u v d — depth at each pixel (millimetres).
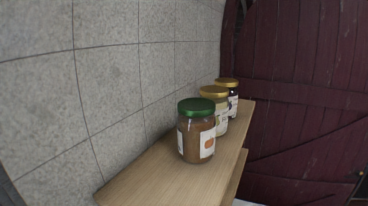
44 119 175
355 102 790
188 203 267
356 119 826
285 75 907
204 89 473
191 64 607
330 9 732
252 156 1108
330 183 957
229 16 870
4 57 114
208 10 680
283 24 837
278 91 924
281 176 1078
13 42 122
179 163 372
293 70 886
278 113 977
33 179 150
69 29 195
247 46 931
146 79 389
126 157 347
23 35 133
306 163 999
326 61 813
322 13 753
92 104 256
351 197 1463
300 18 800
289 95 910
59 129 198
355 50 740
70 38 200
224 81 569
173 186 304
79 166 232
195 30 596
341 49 768
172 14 445
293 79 899
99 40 251
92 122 258
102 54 263
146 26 358
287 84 898
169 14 432
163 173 336
